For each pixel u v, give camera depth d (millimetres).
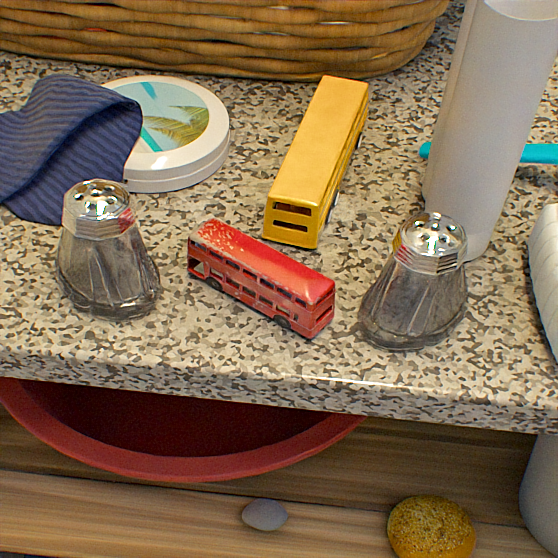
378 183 646
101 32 676
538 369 560
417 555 904
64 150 623
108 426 997
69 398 1008
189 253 575
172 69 700
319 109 623
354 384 550
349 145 624
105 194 526
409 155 663
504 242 618
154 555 919
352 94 633
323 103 627
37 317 569
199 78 703
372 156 661
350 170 652
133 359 554
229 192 636
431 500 929
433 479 979
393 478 978
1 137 652
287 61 685
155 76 666
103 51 695
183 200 630
